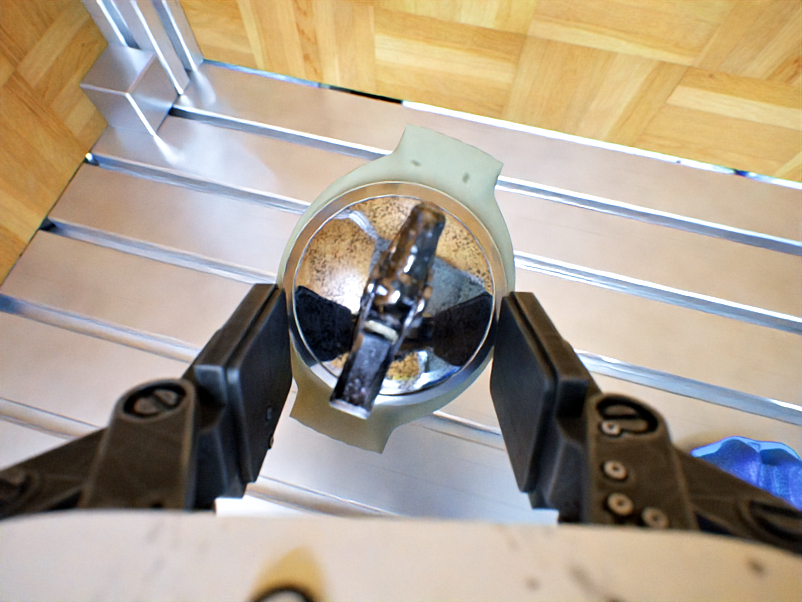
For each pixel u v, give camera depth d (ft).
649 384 0.856
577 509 0.254
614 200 0.970
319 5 0.913
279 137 1.067
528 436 0.288
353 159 1.008
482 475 0.754
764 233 0.941
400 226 0.354
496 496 0.742
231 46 1.068
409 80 1.021
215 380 0.258
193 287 0.884
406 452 0.768
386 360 0.297
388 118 1.055
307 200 0.965
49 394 0.801
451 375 0.376
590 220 0.950
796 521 0.193
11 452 0.763
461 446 0.772
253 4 0.951
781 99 0.837
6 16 0.774
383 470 0.756
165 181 1.029
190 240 0.925
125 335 0.886
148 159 1.004
